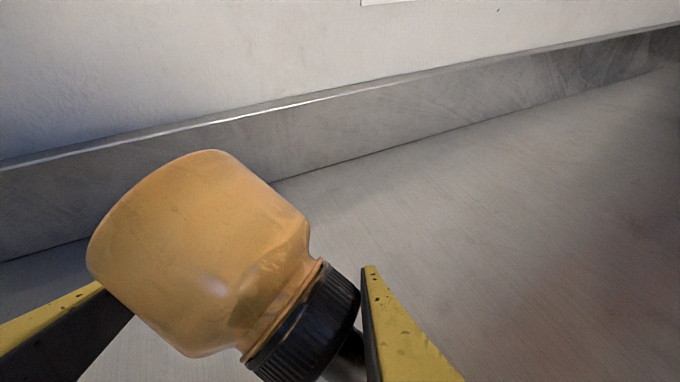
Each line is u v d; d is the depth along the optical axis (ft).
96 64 0.539
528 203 0.744
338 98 0.735
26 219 0.597
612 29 1.154
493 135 0.990
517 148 0.929
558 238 0.658
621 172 0.830
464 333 0.508
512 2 0.857
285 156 0.782
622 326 0.509
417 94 0.840
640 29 1.159
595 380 0.449
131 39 0.538
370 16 0.704
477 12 0.828
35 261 0.638
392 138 0.916
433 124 0.956
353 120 0.802
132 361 0.483
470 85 0.911
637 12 1.152
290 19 0.633
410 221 0.706
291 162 0.805
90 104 0.576
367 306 0.229
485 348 0.489
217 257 0.200
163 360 0.484
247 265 0.203
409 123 0.905
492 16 0.859
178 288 0.195
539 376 0.456
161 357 0.487
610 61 1.173
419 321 0.526
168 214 0.202
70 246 0.668
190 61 0.603
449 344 0.495
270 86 0.711
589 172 0.832
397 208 0.739
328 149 0.832
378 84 0.769
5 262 0.637
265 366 0.220
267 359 0.218
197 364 0.479
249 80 0.681
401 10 0.727
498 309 0.539
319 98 0.715
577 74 1.130
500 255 0.628
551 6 0.933
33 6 0.456
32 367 0.193
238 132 0.679
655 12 1.207
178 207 0.205
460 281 0.584
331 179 0.831
